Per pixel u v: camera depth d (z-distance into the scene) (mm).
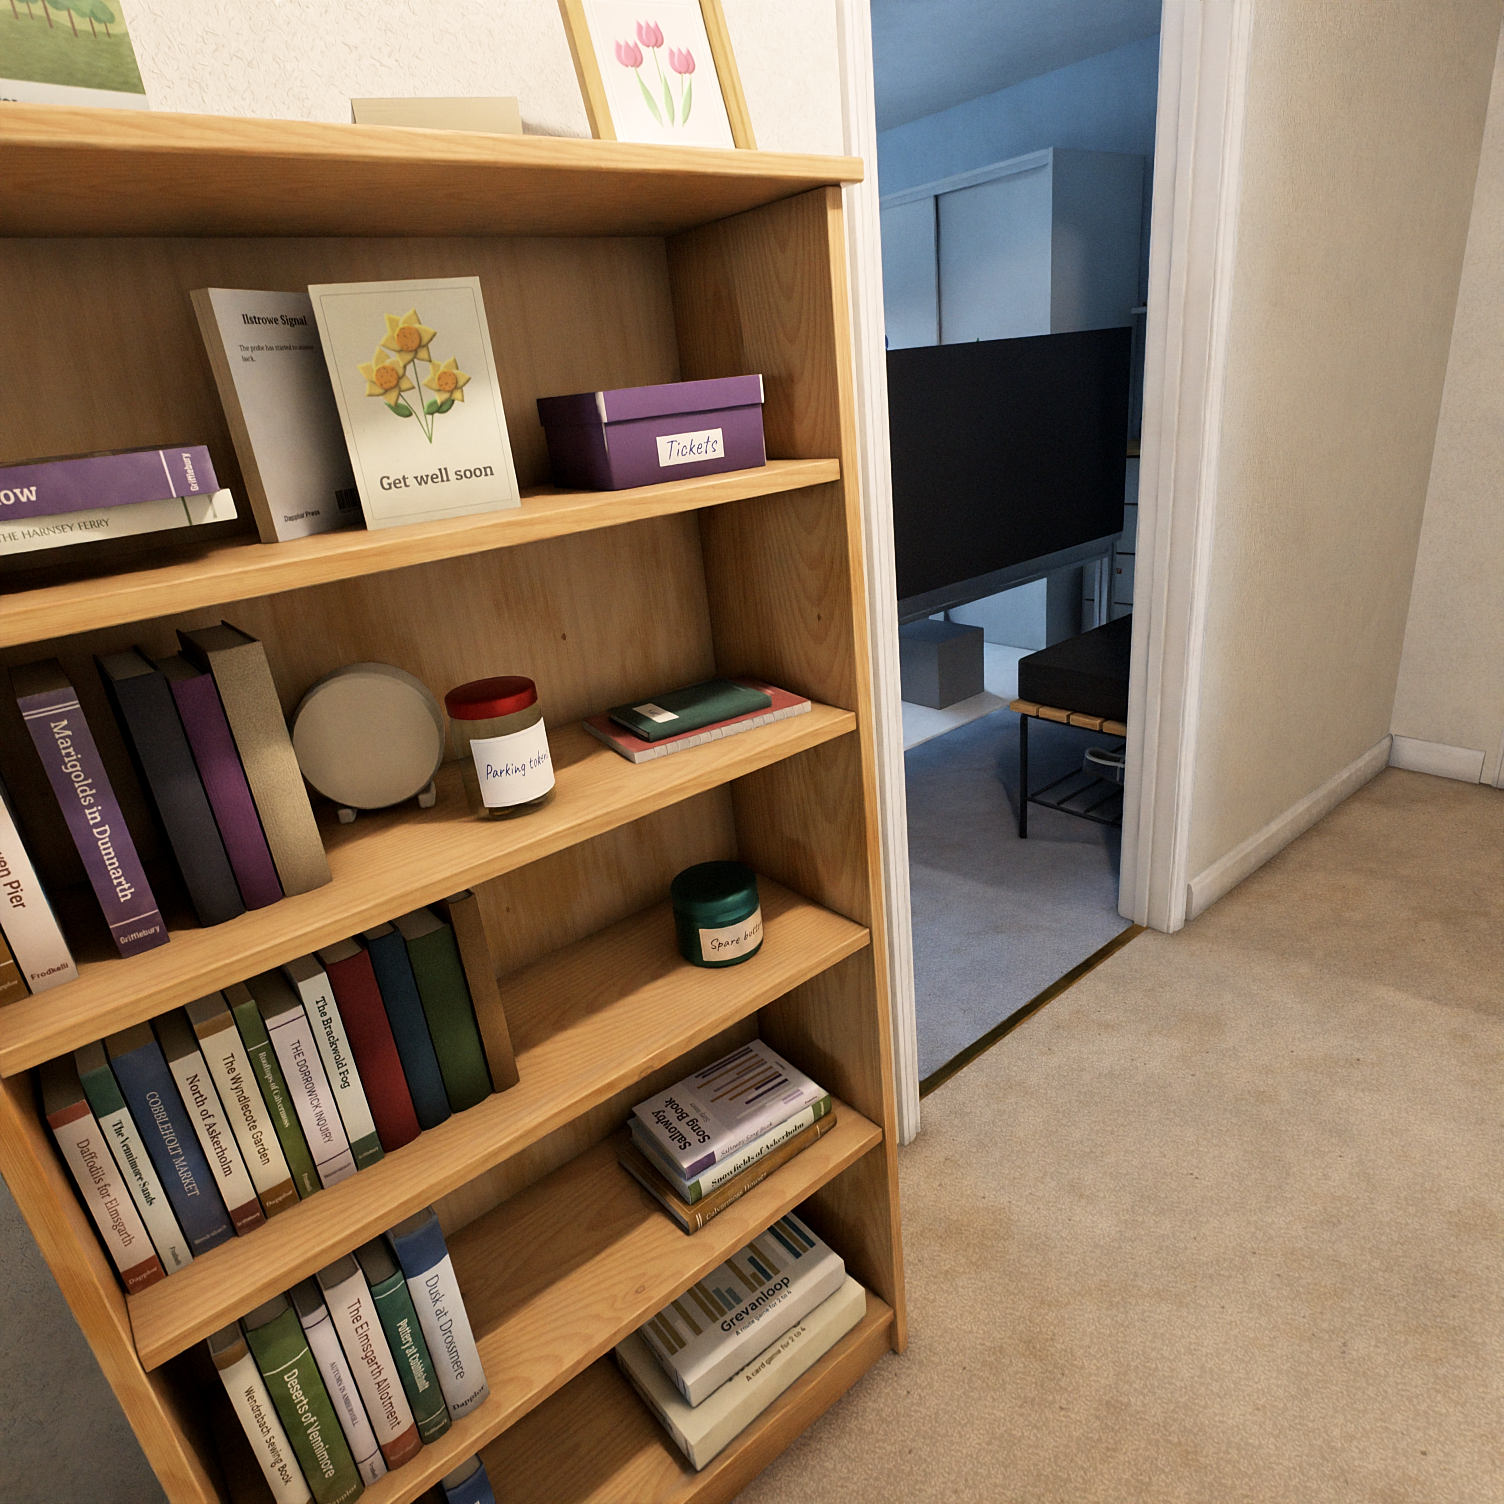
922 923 2419
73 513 608
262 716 699
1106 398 3028
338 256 826
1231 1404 1263
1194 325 1798
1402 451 2514
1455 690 2794
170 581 592
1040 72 3987
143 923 683
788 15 1077
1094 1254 1492
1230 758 2274
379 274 849
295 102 802
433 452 755
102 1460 960
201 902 705
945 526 2695
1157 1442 1229
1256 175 1764
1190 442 1871
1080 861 2627
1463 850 2477
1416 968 2055
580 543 1035
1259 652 2241
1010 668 3523
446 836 821
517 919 1093
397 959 814
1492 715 2742
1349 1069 1801
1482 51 2261
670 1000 1020
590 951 1126
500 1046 896
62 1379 918
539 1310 1026
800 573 1012
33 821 780
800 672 1063
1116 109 3839
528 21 904
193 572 619
